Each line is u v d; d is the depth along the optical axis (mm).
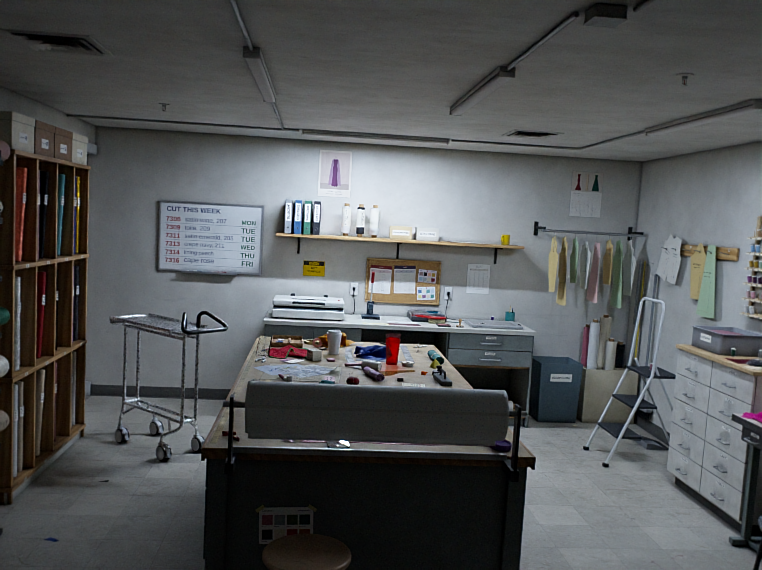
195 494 4492
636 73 3156
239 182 6616
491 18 2449
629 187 6917
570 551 3989
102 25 2843
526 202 6850
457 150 6749
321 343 4739
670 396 6150
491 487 2750
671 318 6198
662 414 6274
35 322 4422
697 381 4828
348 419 2457
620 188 6911
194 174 6576
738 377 4368
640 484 5126
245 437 2750
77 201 5260
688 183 6022
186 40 3015
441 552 2759
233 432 2769
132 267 6612
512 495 2734
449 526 2752
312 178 6666
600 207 6910
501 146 6285
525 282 6925
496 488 2752
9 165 4004
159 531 3949
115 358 6679
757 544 4111
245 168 6608
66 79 4130
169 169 6554
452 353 6282
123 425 5824
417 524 2741
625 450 5914
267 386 2460
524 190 6837
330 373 3960
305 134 5830
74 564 3535
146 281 6634
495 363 6322
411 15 2467
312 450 2622
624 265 6808
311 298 6429
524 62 3068
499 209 6835
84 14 2694
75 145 5037
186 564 3598
